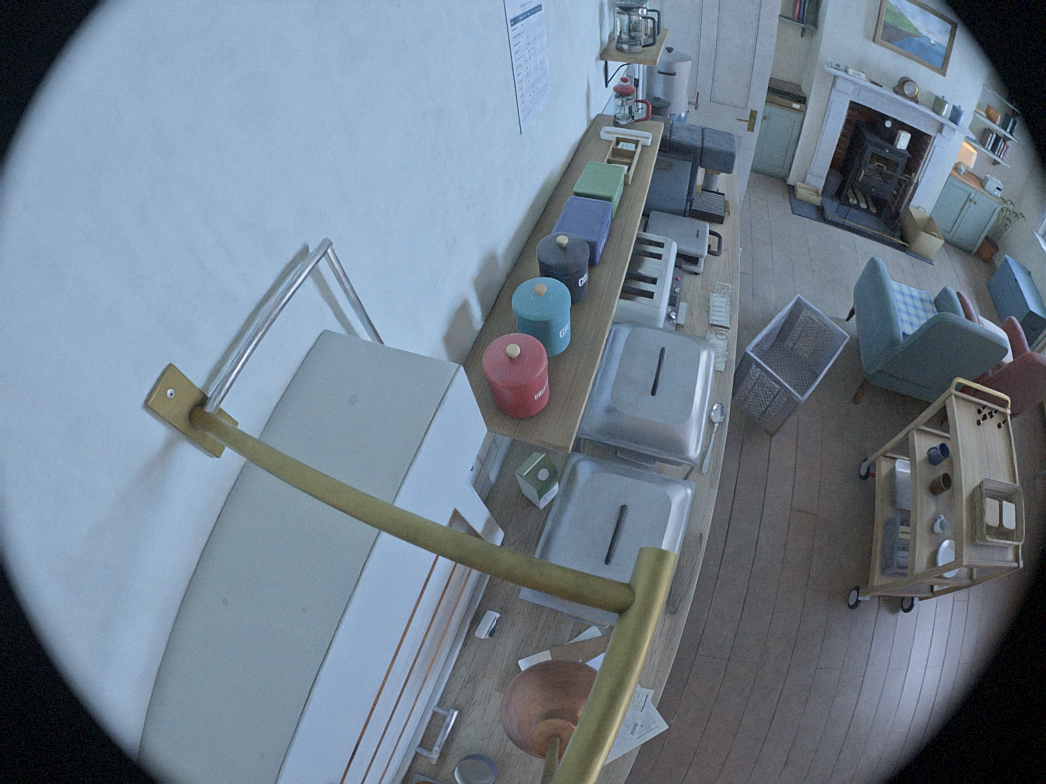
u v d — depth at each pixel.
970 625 1.178
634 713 0.820
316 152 0.362
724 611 1.661
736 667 1.494
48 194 0.133
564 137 1.102
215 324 0.307
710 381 1.096
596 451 1.247
